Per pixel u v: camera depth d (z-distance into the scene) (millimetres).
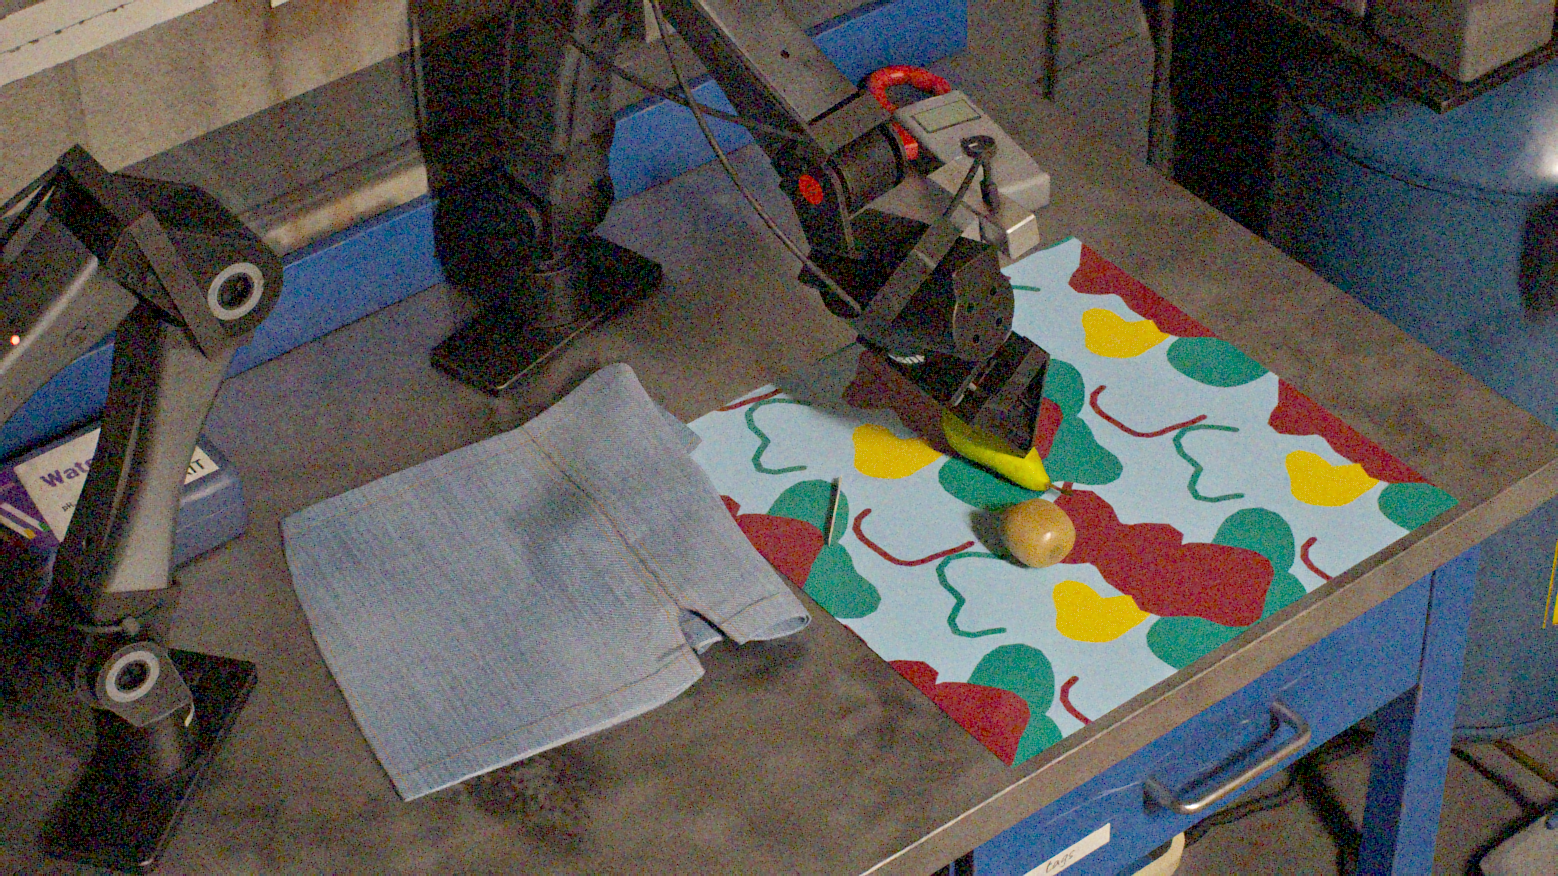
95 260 1733
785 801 1959
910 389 2276
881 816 1946
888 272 2007
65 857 1929
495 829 1946
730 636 2046
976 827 1961
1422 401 2251
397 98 2299
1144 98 2848
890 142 2011
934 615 2087
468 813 1957
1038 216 2442
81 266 1732
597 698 2031
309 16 2209
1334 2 2554
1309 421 2235
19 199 1764
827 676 2046
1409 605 2229
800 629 2078
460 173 2375
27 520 2101
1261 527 2147
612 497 2149
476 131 2364
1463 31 2441
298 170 2275
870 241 2018
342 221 2325
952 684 2035
